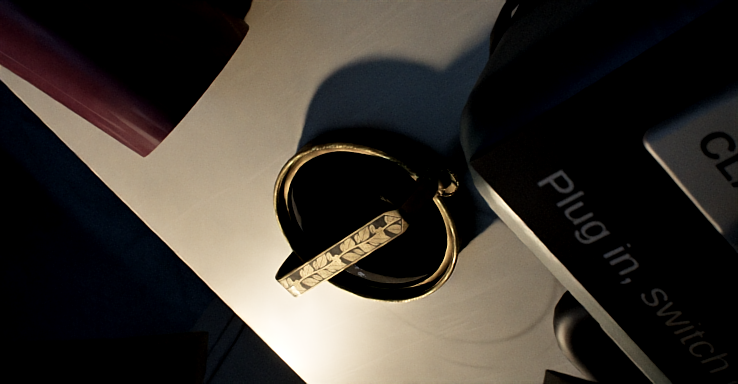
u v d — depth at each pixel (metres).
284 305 0.408
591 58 0.185
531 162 0.202
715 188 0.184
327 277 0.348
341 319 0.399
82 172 1.843
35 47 0.280
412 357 0.397
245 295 0.413
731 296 0.203
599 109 0.188
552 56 0.192
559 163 0.199
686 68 0.176
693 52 0.174
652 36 0.177
